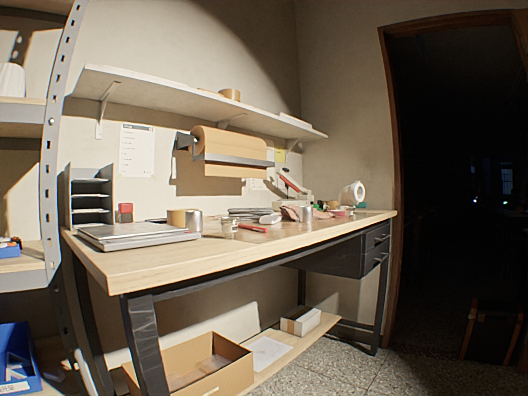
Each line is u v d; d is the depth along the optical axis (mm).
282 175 1384
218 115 1084
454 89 3161
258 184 1426
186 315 1067
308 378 1180
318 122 1669
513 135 4671
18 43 484
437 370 1039
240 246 442
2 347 420
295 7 1719
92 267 305
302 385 1123
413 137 6147
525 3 637
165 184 999
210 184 1176
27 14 467
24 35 493
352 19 1428
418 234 2397
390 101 1332
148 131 928
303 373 1229
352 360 1307
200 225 634
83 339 705
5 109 315
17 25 459
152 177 952
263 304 1473
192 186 1101
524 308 1349
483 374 864
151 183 951
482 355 964
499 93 2847
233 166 1049
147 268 291
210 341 1040
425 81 3109
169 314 1001
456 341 1261
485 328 982
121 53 801
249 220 895
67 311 422
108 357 770
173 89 765
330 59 1572
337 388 1071
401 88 3504
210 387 727
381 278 1305
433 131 5831
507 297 1642
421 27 1169
